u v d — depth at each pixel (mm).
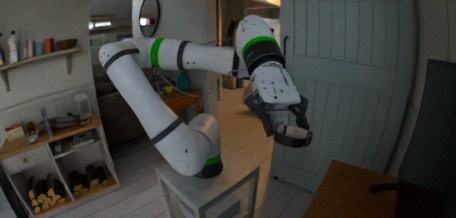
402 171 315
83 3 1073
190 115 2209
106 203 1125
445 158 118
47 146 821
